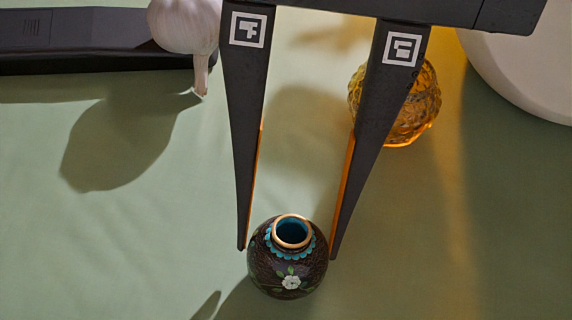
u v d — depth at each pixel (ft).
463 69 1.785
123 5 1.829
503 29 0.827
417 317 1.324
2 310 1.261
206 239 1.394
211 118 1.602
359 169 1.222
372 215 1.467
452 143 1.618
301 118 1.627
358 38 1.827
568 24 1.422
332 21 1.862
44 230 1.375
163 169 1.497
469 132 1.645
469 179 1.553
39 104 1.584
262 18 1.076
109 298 1.294
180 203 1.444
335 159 1.556
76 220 1.396
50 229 1.378
